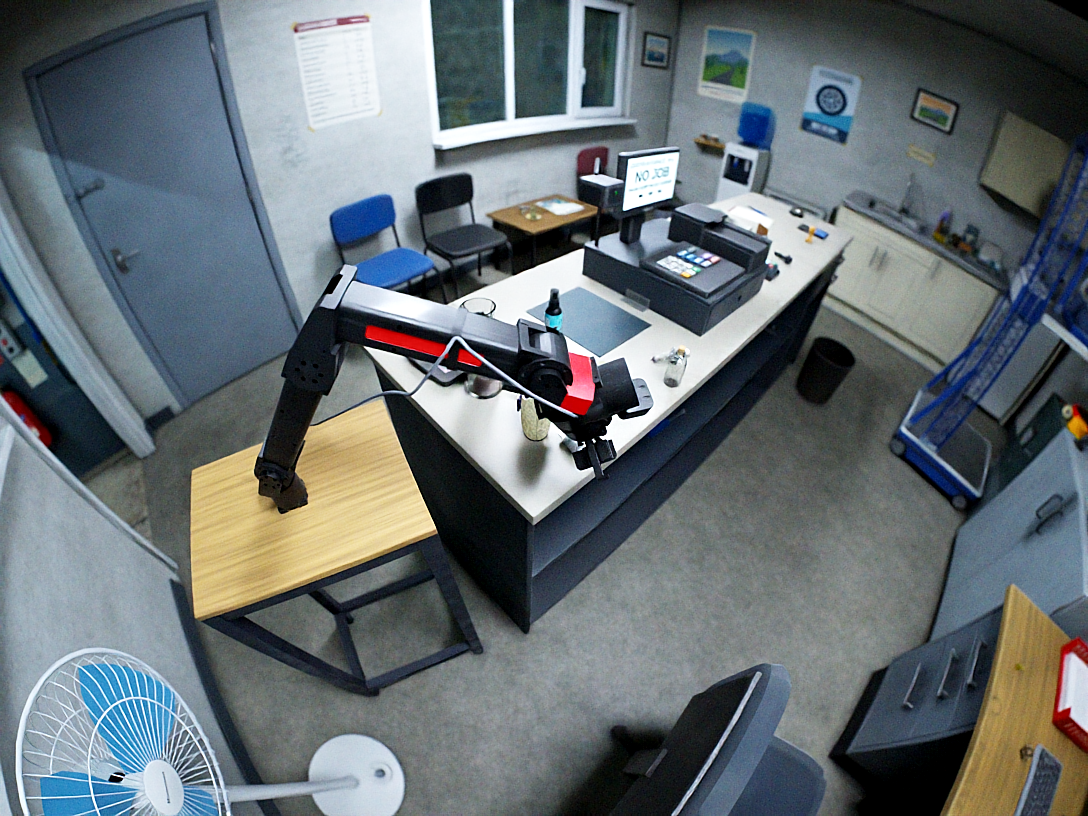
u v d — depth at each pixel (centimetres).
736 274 102.8
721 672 123.1
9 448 59.5
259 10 122.9
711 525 165.2
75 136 101.5
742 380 153.4
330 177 204.7
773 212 181.9
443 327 41.3
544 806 96.0
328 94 173.9
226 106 145.2
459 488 99.5
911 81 172.8
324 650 130.4
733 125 309.7
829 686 112.7
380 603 144.6
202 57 122.0
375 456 73.8
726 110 305.6
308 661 80.0
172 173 146.4
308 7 136.1
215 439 200.0
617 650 132.2
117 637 80.0
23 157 86.3
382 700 119.5
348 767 99.8
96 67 90.1
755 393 206.0
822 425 202.4
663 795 44.1
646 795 49.3
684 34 284.7
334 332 39.6
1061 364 142.9
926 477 173.2
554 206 292.3
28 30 54.6
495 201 291.6
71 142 101.5
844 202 231.0
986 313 181.0
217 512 64.5
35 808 21.3
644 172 98.9
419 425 99.1
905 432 174.2
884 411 209.0
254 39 131.4
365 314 39.0
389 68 184.5
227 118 149.4
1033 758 30.6
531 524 77.2
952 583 120.4
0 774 17.1
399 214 248.7
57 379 146.9
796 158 283.9
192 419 210.6
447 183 242.3
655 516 169.6
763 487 177.0
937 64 149.0
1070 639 45.4
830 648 122.7
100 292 147.7
